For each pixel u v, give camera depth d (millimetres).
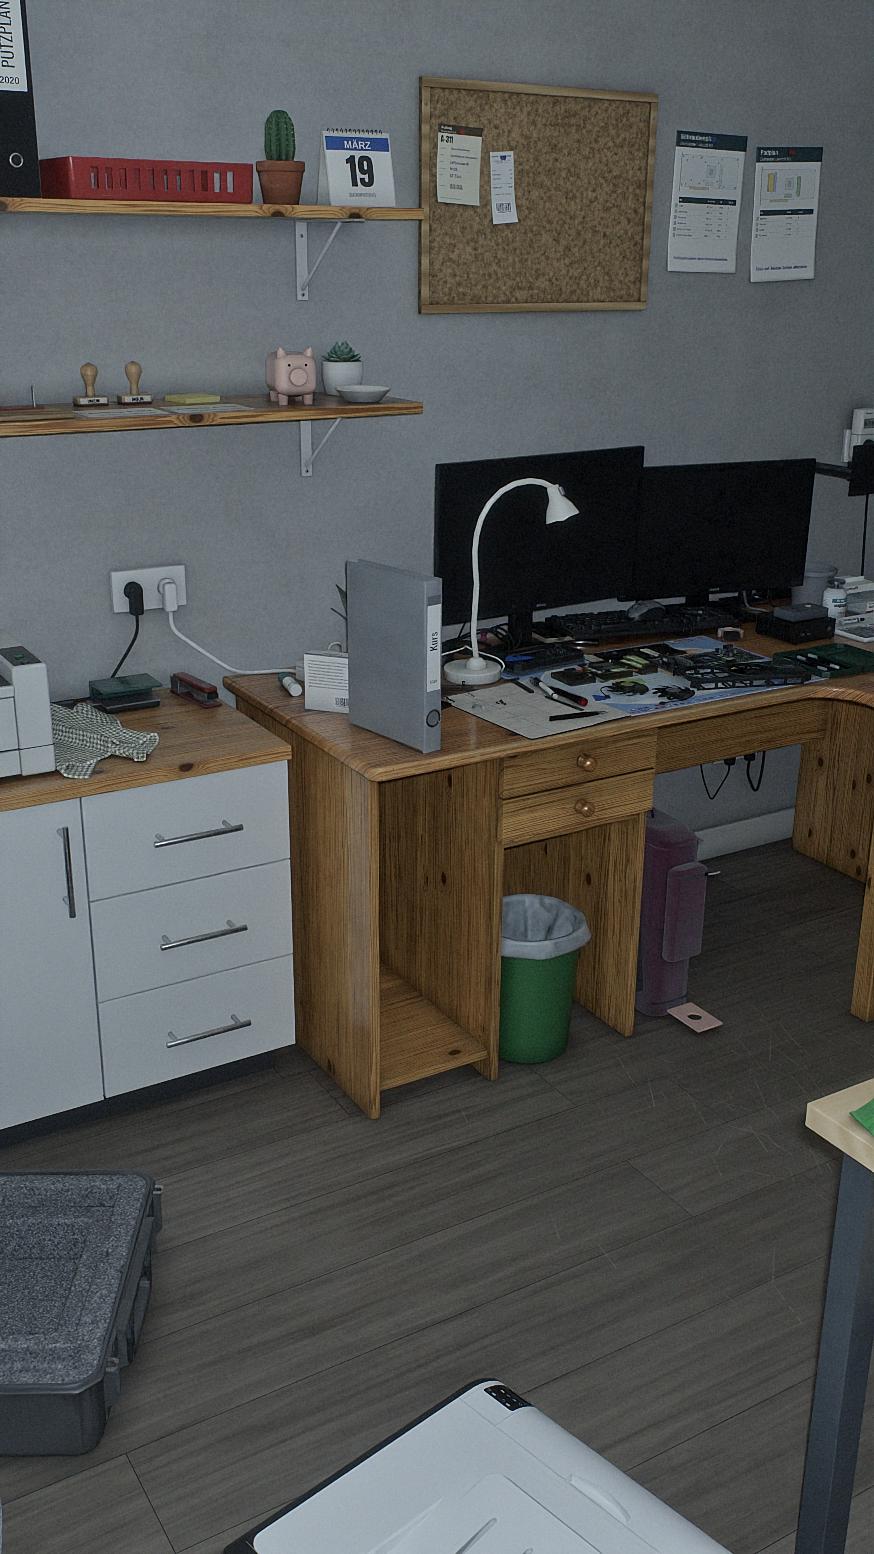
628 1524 1633
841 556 3919
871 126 3526
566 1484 1684
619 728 2740
